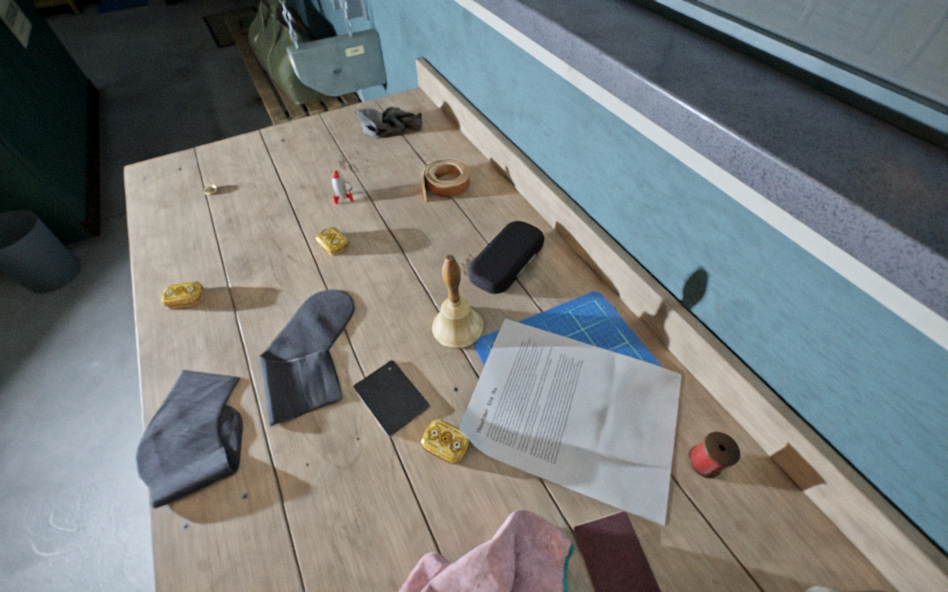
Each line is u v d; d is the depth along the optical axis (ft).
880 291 1.308
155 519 1.736
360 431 1.950
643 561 1.625
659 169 1.887
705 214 1.764
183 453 1.881
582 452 1.883
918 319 1.249
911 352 1.298
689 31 1.905
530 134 2.697
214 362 2.174
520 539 1.648
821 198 1.261
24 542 4.166
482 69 2.911
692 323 2.001
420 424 1.969
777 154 1.340
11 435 4.813
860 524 1.595
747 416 1.888
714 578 1.599
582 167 2.362
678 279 2.046
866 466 1.570
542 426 1.947
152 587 3.935
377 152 3.272
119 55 10.674
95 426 4.869
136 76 9.992
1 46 6.325
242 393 2.070
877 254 1.190
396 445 1.911
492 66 2.782
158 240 2.712
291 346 2.214
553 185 2.628
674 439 1.918
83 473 4.556
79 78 8.821
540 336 2.241
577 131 2.280
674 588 1.581
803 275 1.500
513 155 2.833
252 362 2.172
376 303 2.394
